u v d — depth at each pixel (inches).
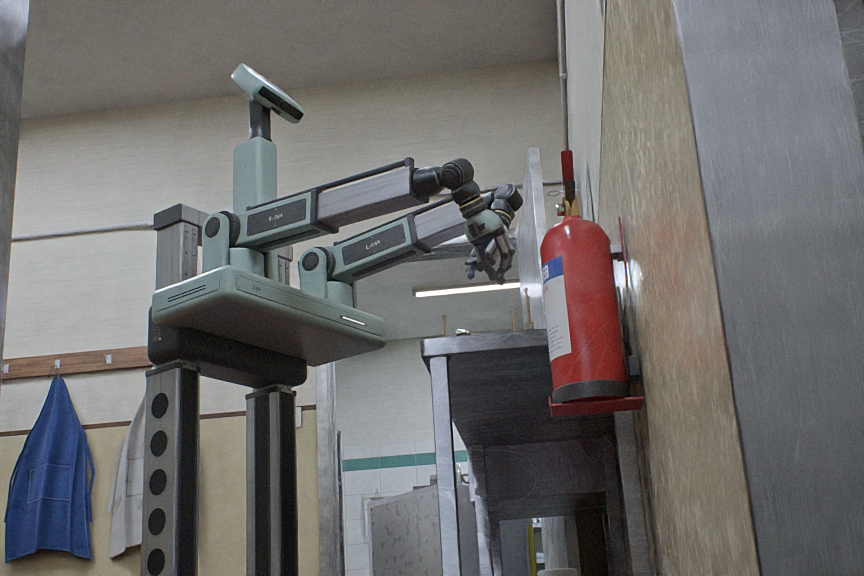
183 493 107.43
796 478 39.80
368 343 119.76
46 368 207.52
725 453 46.77
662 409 72.49
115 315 210.31
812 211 42.94
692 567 63.66
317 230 106.08
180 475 107.61
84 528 196.58
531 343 96.28
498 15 201.83
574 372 85.03
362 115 217.78
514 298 347.99
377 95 218.81
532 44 211.56
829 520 39.20
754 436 40.45
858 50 48.74
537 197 167.52
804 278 42.13
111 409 204.30
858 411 40.29
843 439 40.04
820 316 41.58
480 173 210.70
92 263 214.44
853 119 43.97
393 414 372.57
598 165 116.78
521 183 207.68
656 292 69.10
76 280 213.68
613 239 104.37
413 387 374.76
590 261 87.68
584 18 116.56
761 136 44.20
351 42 207.35
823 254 42.34
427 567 164.93
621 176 87.76
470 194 96.59
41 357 208.36
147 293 210.99
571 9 142.59
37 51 204.16
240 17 197.79
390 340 381.12
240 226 110.20
